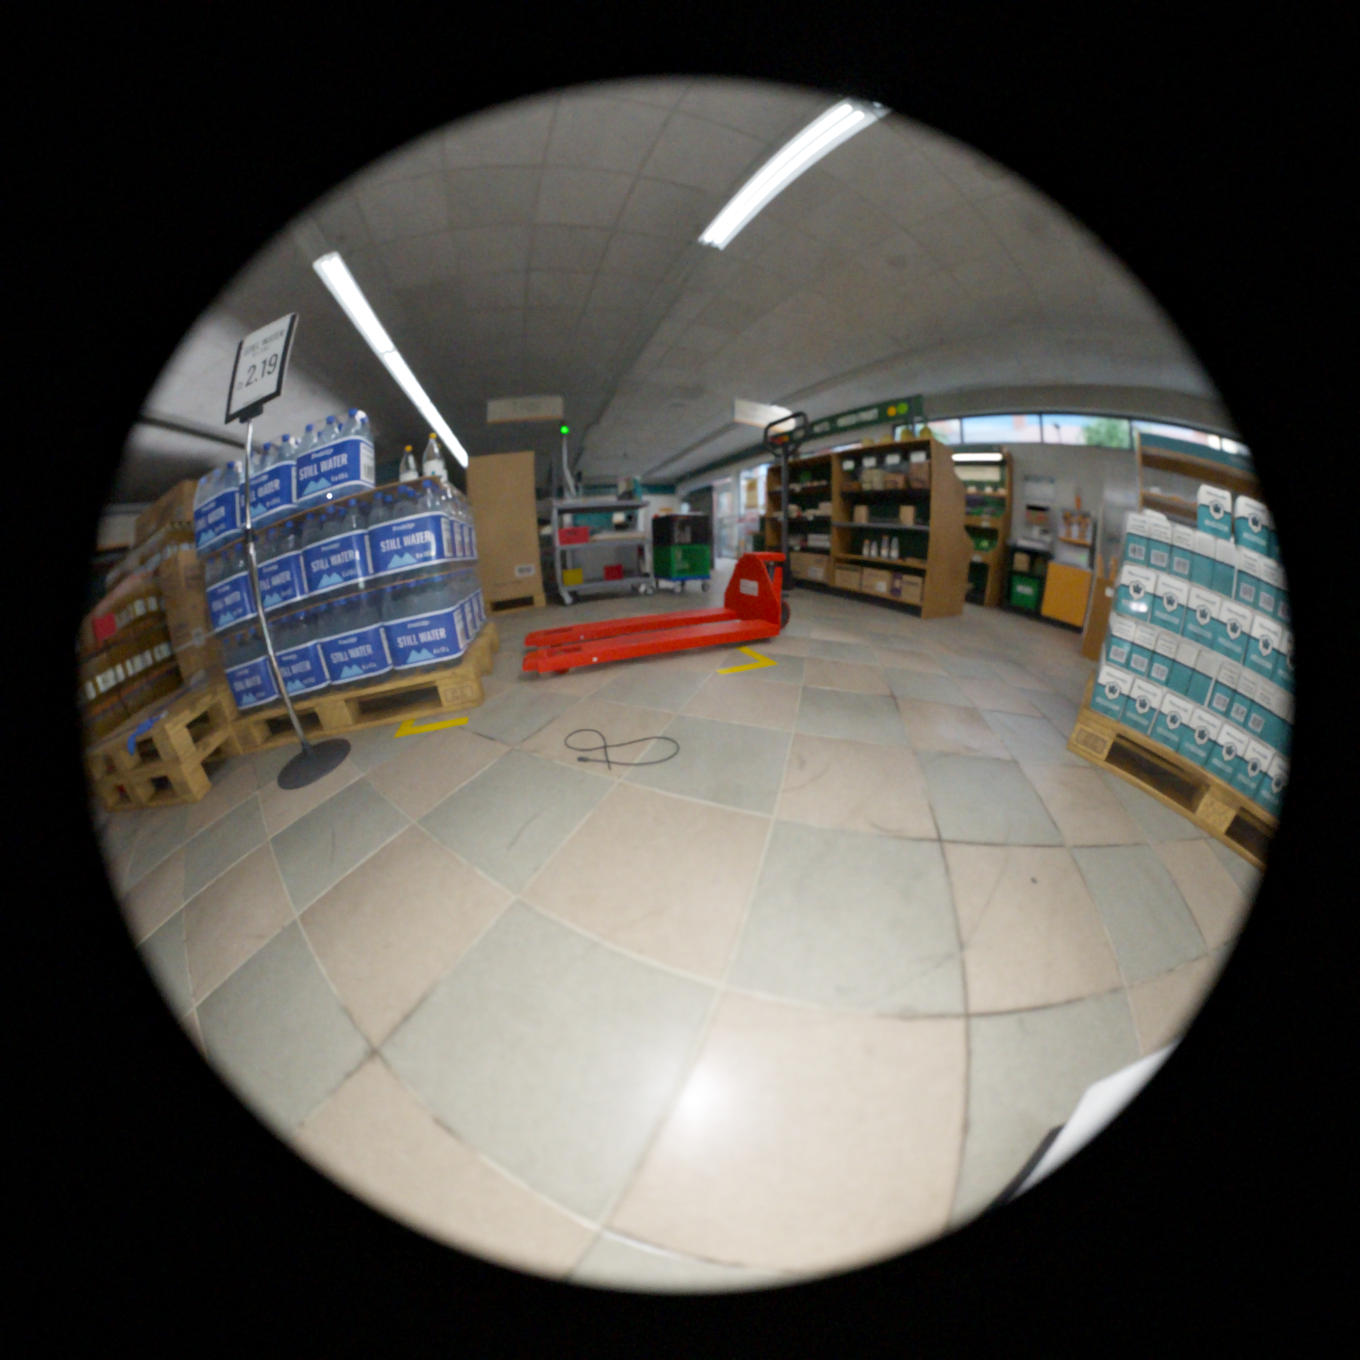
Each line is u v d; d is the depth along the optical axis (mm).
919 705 993
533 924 397
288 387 1228
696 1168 114
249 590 561
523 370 3137
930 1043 196
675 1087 205
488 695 1148
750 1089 198
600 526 3647
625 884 478
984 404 2658
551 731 916
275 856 356
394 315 1253
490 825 577
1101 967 151
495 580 2618
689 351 3175
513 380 3342
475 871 472
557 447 6924
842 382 3198
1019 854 410
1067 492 2142
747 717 972
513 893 445
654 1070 224
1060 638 2014
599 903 443
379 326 1147
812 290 1766
